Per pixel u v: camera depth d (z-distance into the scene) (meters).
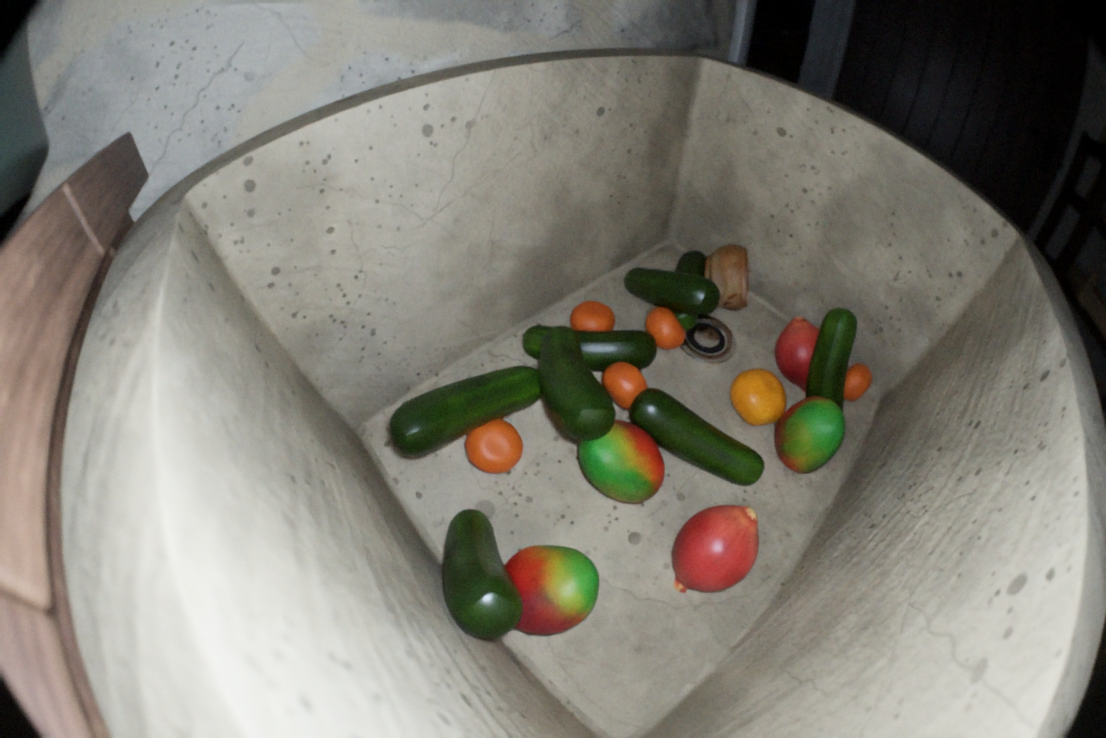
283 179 0.198
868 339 0.402
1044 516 0.056
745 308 0.506
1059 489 0.053
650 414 0.338
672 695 0.237
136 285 0.093
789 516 0.330
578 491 0.355
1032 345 0.115
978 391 0.171
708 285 0.392
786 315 0.495
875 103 0.787
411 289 0.336
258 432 0.126
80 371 0.067
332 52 0.200
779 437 0.348
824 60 0.845
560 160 0.354
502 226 0.363
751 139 0.394
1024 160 0.415
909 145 0.247
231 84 0.162
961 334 0.249
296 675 0.051
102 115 0.091
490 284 0.403
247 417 0.122
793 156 0.364
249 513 0.083
